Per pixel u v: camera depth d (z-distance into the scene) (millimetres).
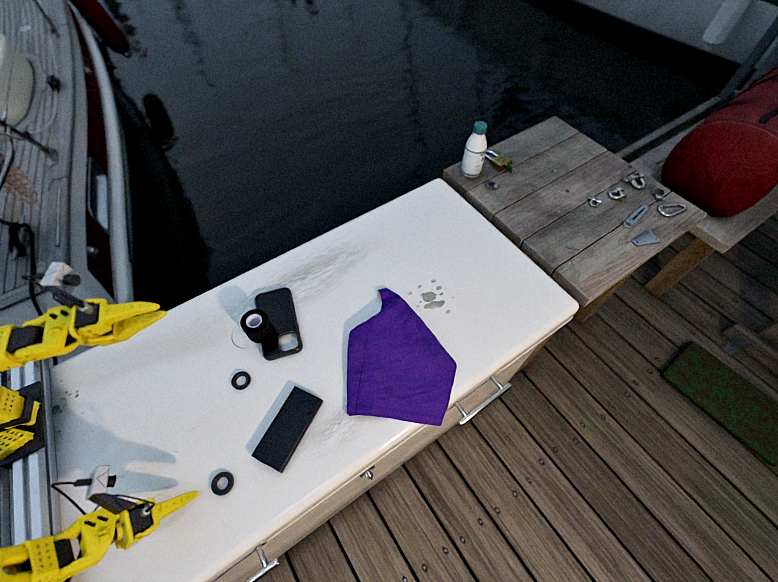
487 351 788
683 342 1444
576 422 1288
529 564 1077
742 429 1244
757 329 1474
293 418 701
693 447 1248
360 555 1090
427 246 940
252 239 3099
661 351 1427
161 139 3813
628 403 1321
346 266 908
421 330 793
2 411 585
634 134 3823
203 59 4660
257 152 3697
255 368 770
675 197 1028
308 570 1072
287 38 4945
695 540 1106
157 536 616
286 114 4036
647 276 1613
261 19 5239
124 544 526
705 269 1631
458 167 1098
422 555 1089
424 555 1089
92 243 1949
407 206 1014
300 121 3967
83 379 759
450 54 4706
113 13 5332
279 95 4231
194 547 607
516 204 1017
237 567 775
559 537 1128
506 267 904
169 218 3230
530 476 1199
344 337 807
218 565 597
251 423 711
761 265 1641
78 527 505
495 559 1084
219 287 879
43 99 2347
